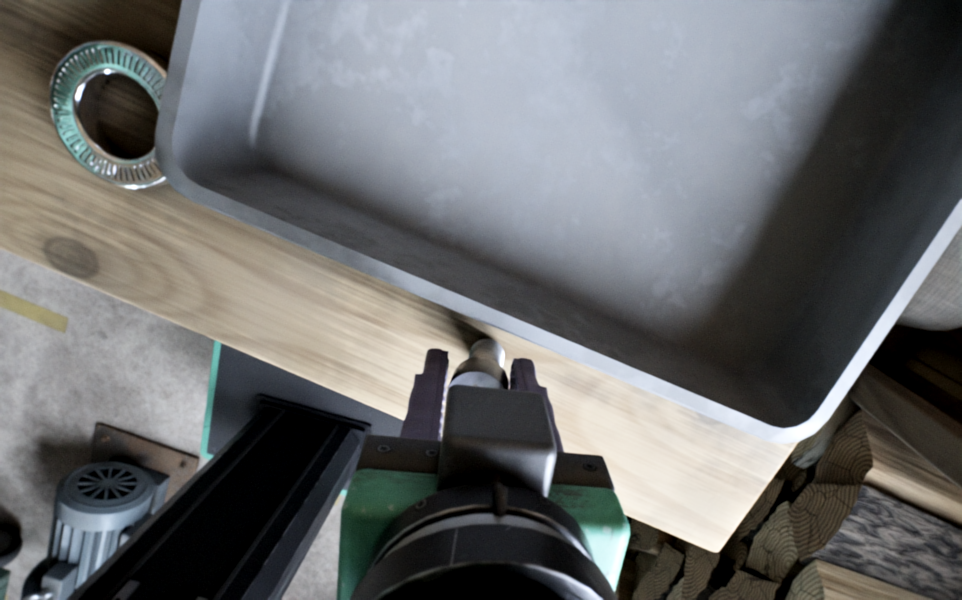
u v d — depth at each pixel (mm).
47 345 1274
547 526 142
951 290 766
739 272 314
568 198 303
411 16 276
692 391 278
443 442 151
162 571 649
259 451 895
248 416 1046
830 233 306
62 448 1361
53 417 1334
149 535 690
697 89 284
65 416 1332
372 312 329
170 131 242
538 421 166
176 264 323
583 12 274
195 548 691
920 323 806
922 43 275
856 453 654
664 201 302
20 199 313
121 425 1337
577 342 272
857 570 640
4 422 1341
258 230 315
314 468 897
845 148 291
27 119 299
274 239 317
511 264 315
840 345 279
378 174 301
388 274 260
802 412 286
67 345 1273
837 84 282
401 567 123
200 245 319
